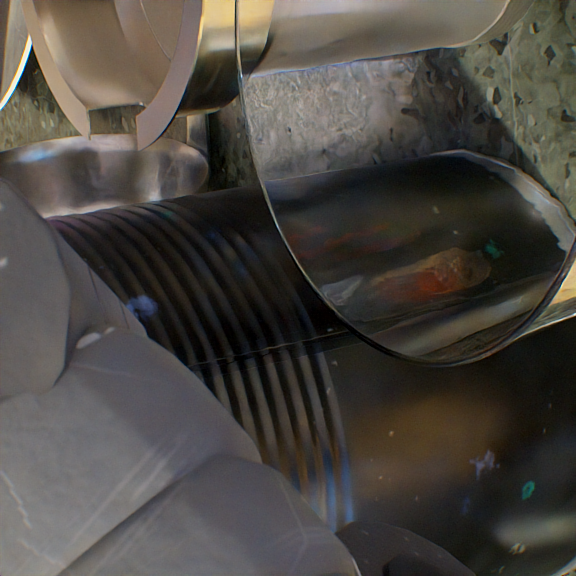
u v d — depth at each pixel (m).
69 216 0.296
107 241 0.282
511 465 0.298
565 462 0.306
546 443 0.302
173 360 0.060
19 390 0.056
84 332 0.058
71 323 0.056
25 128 0.569
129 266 0.276
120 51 0.321
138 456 0.054
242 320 0.275
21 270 0.057
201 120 0.446
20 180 0.471
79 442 0.055
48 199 0.476
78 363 0.056
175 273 0.277
